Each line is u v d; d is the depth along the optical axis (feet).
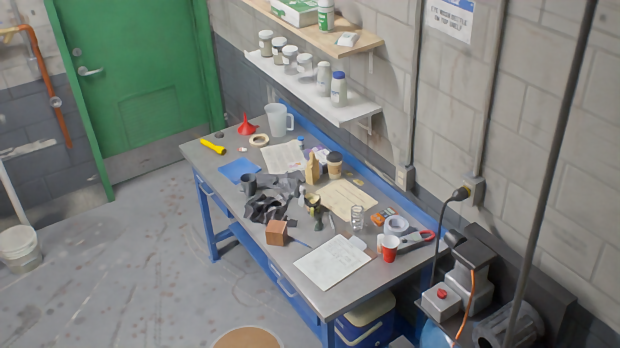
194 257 12.687
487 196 7.542
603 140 5.763
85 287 12.078
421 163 8.524
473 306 7.170
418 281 9.819
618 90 5.432
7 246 12.571
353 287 8.008
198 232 13.335
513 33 6.236
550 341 6.858
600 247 6.273
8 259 12.141
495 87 6.738
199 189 11.388
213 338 10.940
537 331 6.665
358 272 8.230
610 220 6.035
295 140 10.931
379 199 9.520
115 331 11.142
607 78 5.484
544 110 6.253
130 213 13.954
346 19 8.833
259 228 9.041
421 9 7.334
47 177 13.091
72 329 11.212
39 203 13.281
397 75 8.254
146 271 12.393
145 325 11.235
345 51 7.924
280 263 8.420
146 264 12.560
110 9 12.648
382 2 7.951
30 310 11.626
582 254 6.524
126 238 13.246
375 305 9.331
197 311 11.474
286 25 8.786
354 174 10.088
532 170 6.712
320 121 10.766
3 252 12.007
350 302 7.796
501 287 7.279
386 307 9.355
